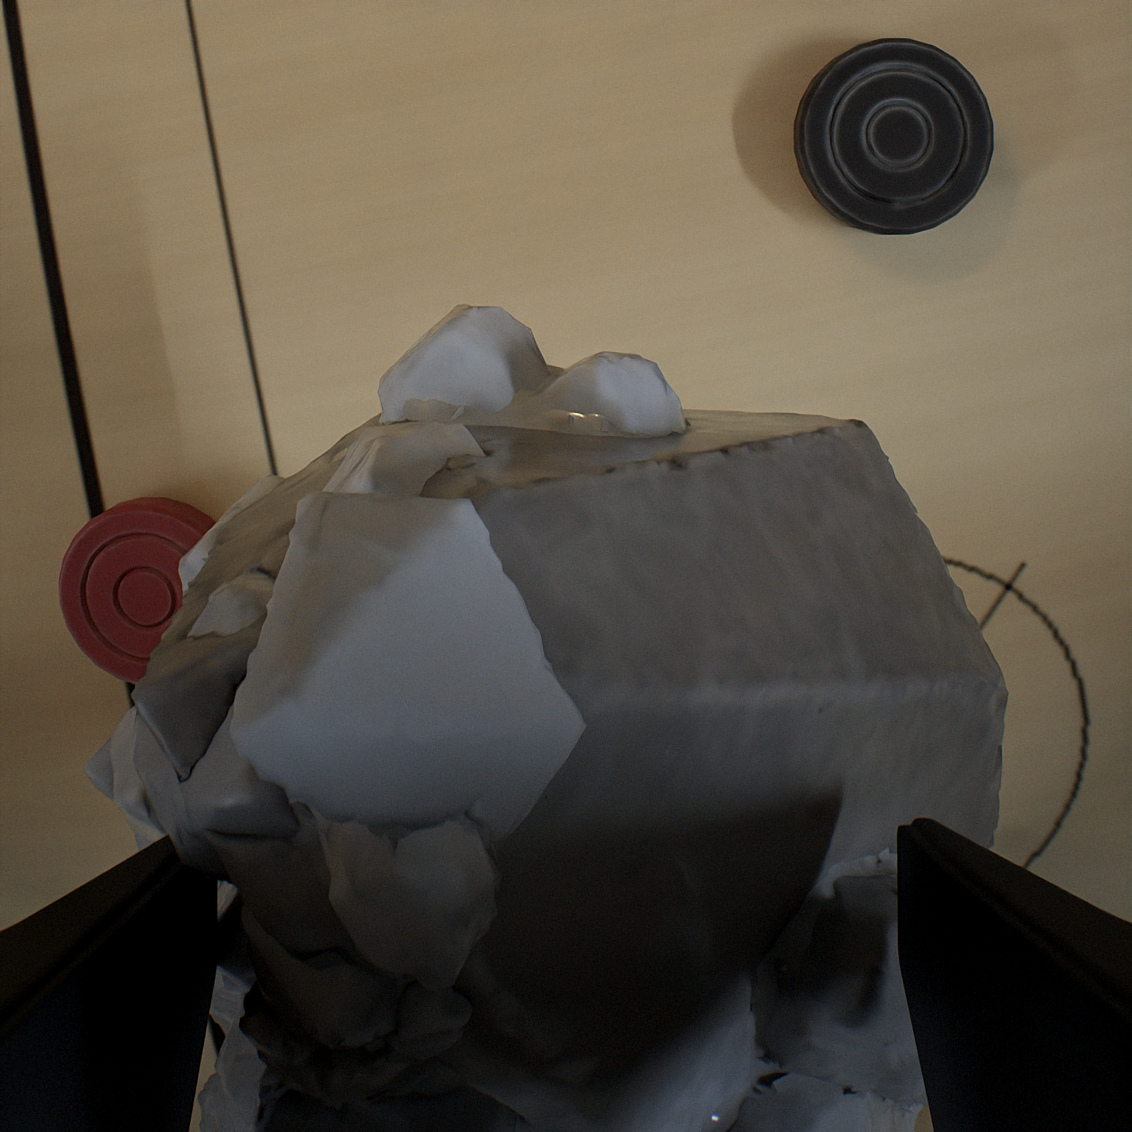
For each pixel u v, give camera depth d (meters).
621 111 0.218
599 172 0.217
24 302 0.223
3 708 0.215
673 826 0.087
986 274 0.209
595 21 0.220
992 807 0.121
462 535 0.081
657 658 0.087
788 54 0.216
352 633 0.072
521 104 0.219
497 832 0.074
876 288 0.211
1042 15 0.213
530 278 0.216
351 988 0.076
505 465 0.098
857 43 0.216
